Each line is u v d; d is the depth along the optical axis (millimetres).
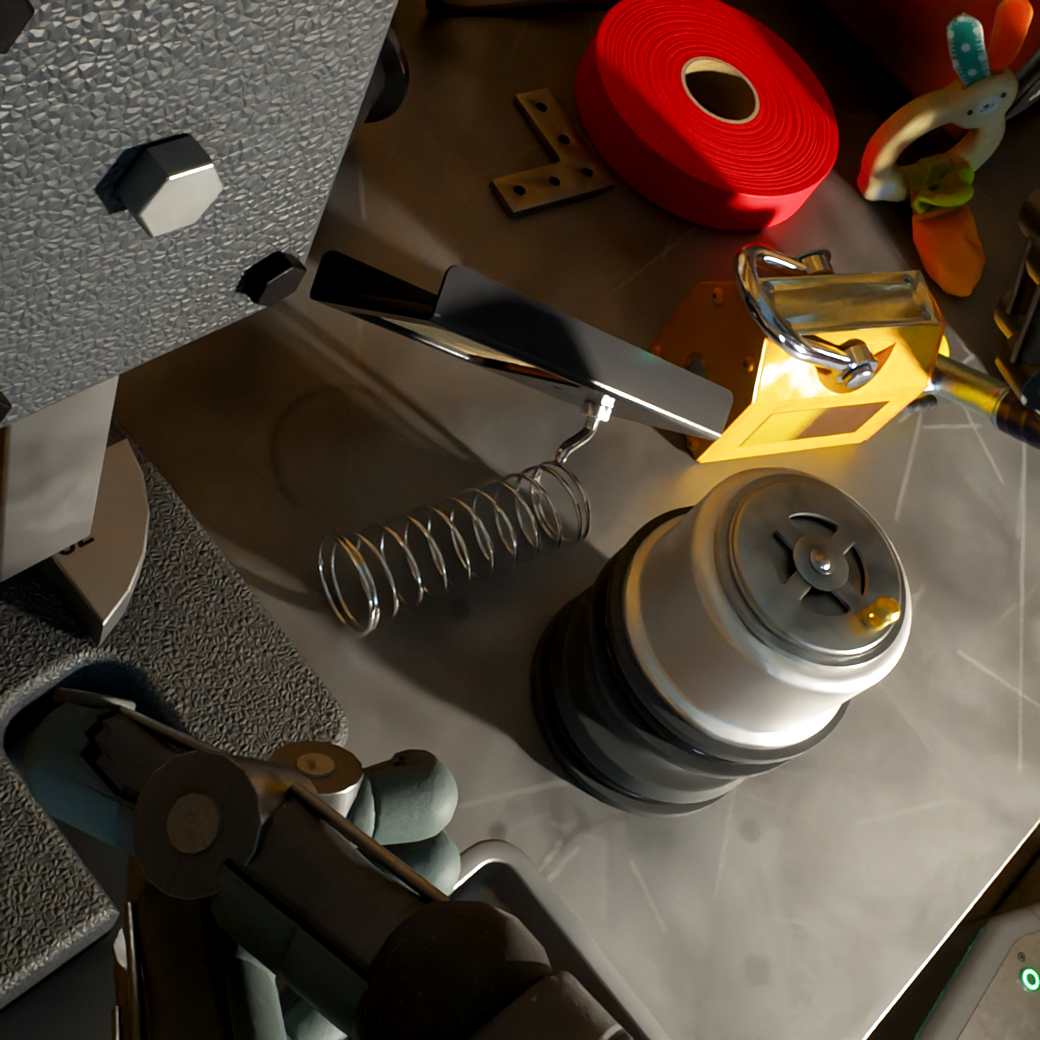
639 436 534
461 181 564
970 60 590
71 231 178
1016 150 732
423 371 509
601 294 563
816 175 614
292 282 230
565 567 490
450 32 605
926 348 529
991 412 524
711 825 462
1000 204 703
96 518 369
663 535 418
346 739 388
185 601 387
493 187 566
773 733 398
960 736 522
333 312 506
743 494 384
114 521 371
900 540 560
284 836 172
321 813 177
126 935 192
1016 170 723
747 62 635
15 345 193
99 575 362
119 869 383
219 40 165
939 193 642
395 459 485
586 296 559
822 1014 444
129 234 189
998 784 518
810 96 642
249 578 441
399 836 231
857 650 369
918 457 588
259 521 453
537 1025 152
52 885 338
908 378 532
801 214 637
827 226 640
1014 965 1151
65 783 181
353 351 501
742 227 611
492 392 516
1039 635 564
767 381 496
